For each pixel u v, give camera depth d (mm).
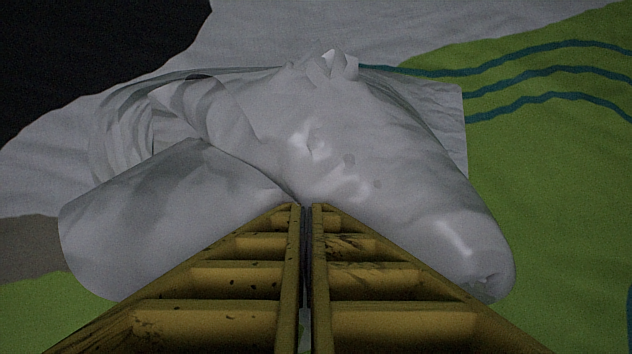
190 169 141
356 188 128
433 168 128
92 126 268
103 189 160
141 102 239
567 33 424
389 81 361
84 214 144
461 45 411
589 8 438
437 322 69
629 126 387
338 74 131
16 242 320
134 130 237
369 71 359
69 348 57
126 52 388
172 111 183
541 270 333
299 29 408
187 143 175
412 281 83
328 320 65
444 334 70
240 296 84
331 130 124
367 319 69
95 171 280
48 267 315
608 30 428
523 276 330
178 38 397
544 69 406
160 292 74
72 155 349
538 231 345
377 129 128
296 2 420
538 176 363
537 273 332
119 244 127
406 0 429
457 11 427
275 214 110
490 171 363
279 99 128
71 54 385
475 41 414
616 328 319
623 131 384
